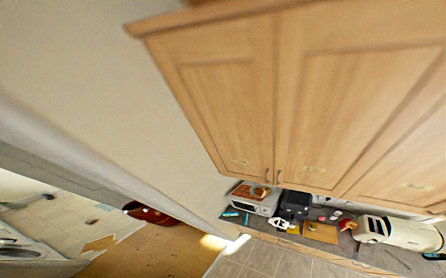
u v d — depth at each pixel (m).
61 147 0.303
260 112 0.415
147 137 0.457
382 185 0.520
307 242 0.915
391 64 0.254
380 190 0.547
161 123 0.481
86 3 0.277
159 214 1.589
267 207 0.904
